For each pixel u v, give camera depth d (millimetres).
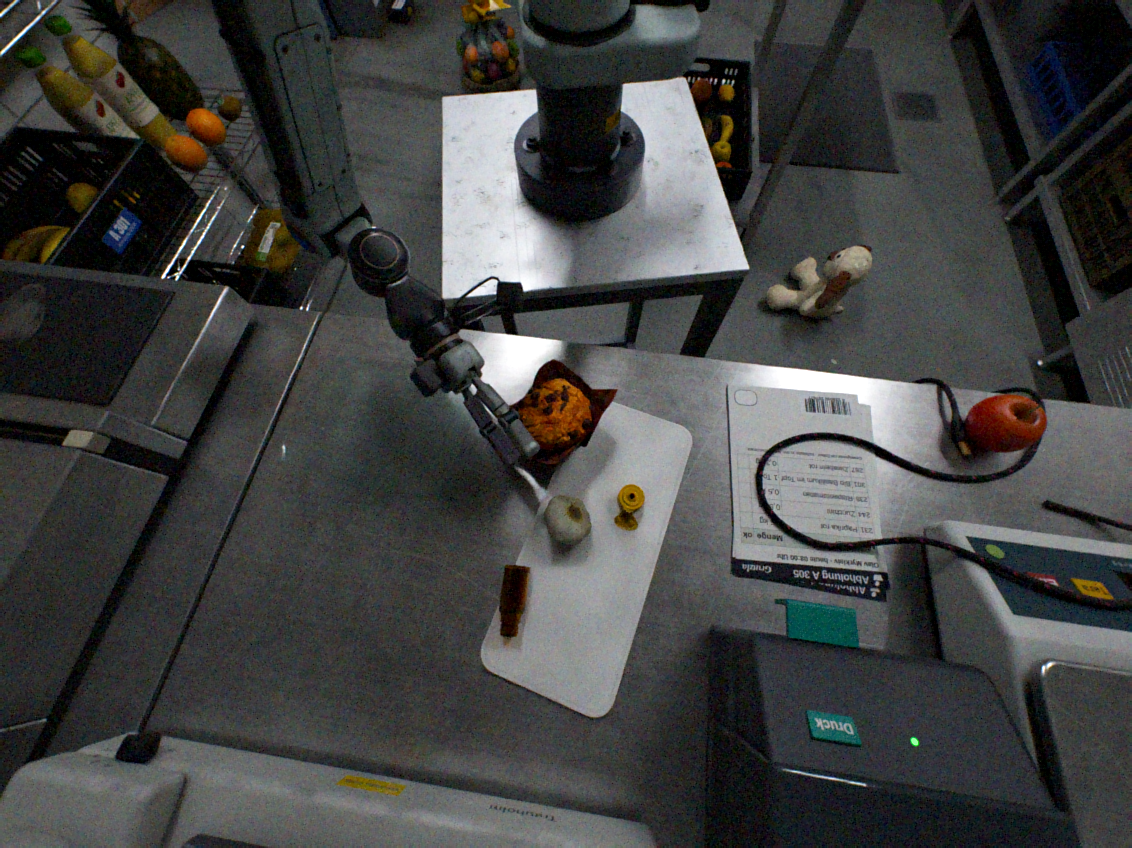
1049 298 1647
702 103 1740
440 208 1836
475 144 635
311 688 402
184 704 398
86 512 392
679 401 510
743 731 304
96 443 393
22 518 358
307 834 315
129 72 1081
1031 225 1784
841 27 1011
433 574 439
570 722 391
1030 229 1776
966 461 481
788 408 503
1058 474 475
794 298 1570
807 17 2344
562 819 339
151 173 979
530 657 408
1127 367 1236
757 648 312
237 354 537
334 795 326
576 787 374
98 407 447
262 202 1637
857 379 520
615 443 487
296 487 474
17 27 981
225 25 232
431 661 410
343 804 322
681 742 385
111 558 417
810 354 1561
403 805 325
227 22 224
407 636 418
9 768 360
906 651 411
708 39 2274
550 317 1626
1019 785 262
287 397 522
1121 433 492
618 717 393
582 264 551
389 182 1895
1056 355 1481
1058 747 289
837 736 273
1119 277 1404
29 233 916
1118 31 1948
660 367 527
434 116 2056
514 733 389
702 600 429
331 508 465
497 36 1921
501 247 562
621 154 560
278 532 456
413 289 383
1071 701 298
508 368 528
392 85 2145
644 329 1605
